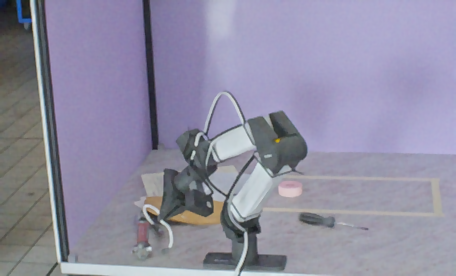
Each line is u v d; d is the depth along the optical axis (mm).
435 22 2740
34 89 7638
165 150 3024
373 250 2192
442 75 2788
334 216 2411
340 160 2849
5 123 6651
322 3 2789
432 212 2405
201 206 2139
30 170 5588
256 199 2028
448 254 2148
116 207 2541
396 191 2567
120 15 2647
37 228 4682
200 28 2889
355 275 2066
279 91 2906
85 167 2371
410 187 2593
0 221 4793
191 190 2150
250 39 2869
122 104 2688
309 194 2575
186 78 2951
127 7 2715
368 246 2216
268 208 2486
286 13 2821
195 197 2138
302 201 2526
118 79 2643
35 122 6641
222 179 2721
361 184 2634
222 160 2092
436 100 2817
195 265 2156
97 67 2451
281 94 2908
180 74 2951
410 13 2746
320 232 2312
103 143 2517
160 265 2164
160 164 2886
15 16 11538
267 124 1937
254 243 2117
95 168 2452
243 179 2709
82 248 2277
